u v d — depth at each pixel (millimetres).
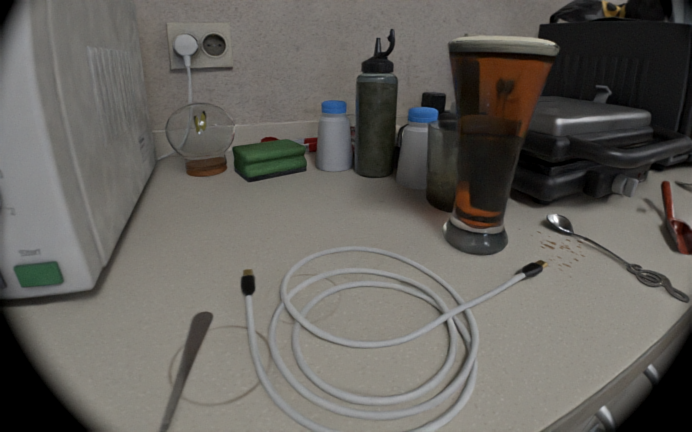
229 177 478
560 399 153
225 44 573
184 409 149
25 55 155
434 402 154
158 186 440
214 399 156
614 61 552
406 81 738
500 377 170
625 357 173
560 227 334
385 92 437
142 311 215
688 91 444
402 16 686
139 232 319
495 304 229
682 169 535
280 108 652
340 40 653
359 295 239
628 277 250
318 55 647
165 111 575
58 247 192
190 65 543
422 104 575
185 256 283
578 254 287
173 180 464
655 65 486
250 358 184
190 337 193
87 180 226
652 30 479
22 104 161
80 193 217
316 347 193
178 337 195
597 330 198
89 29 249
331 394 161
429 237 320
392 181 468
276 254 289
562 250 294
